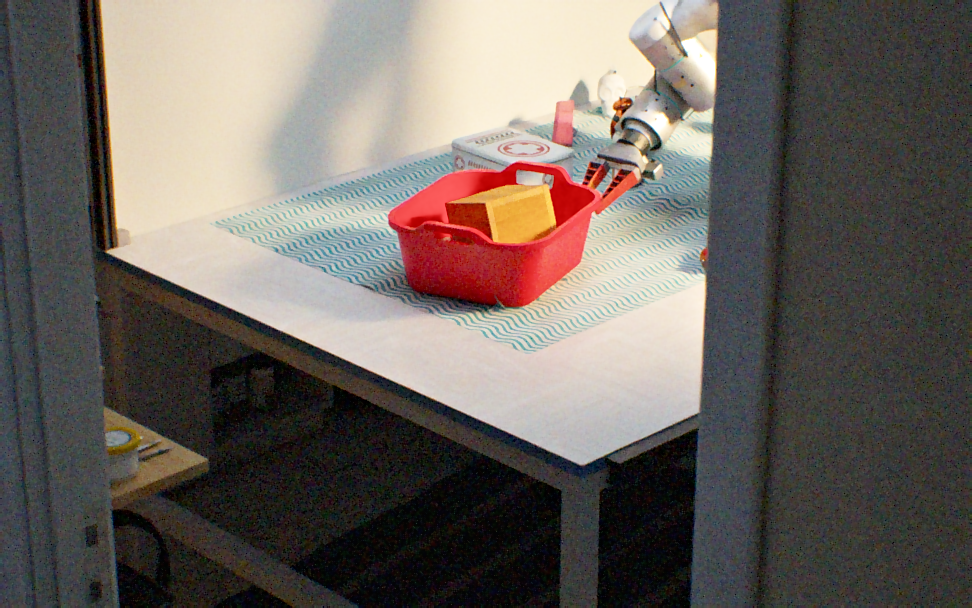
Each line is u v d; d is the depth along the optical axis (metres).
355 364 3.575
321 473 4.831
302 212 4.258
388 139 4.539
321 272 3.959
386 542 4.515
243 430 4.835
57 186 2.313
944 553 1.488
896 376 1.474
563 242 3.841
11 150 2.257
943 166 1.398
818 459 1.547
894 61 1.402
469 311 3.785
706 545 1.632
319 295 3.854
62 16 2.257
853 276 1.476
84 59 3.923
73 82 2.298
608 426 3.353
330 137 4.420
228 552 4.049
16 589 2.458
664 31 3.978
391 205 4.298
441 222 4.008
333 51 4.358
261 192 4.329
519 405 3.424
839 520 1.549
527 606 4.275
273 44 4.240
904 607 1.528
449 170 4.501
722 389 1.574
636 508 4.664
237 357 4.746
